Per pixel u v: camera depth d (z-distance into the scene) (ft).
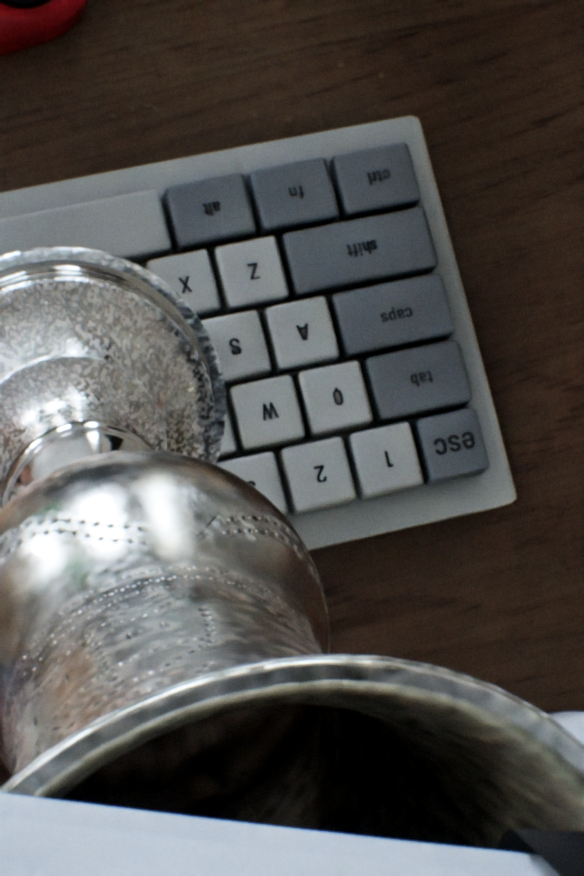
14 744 0.600
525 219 1.903
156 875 0.357
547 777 0.495
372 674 0.465
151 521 0.642
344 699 0.478
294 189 1.785
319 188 1.789
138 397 0.852
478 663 1.842
